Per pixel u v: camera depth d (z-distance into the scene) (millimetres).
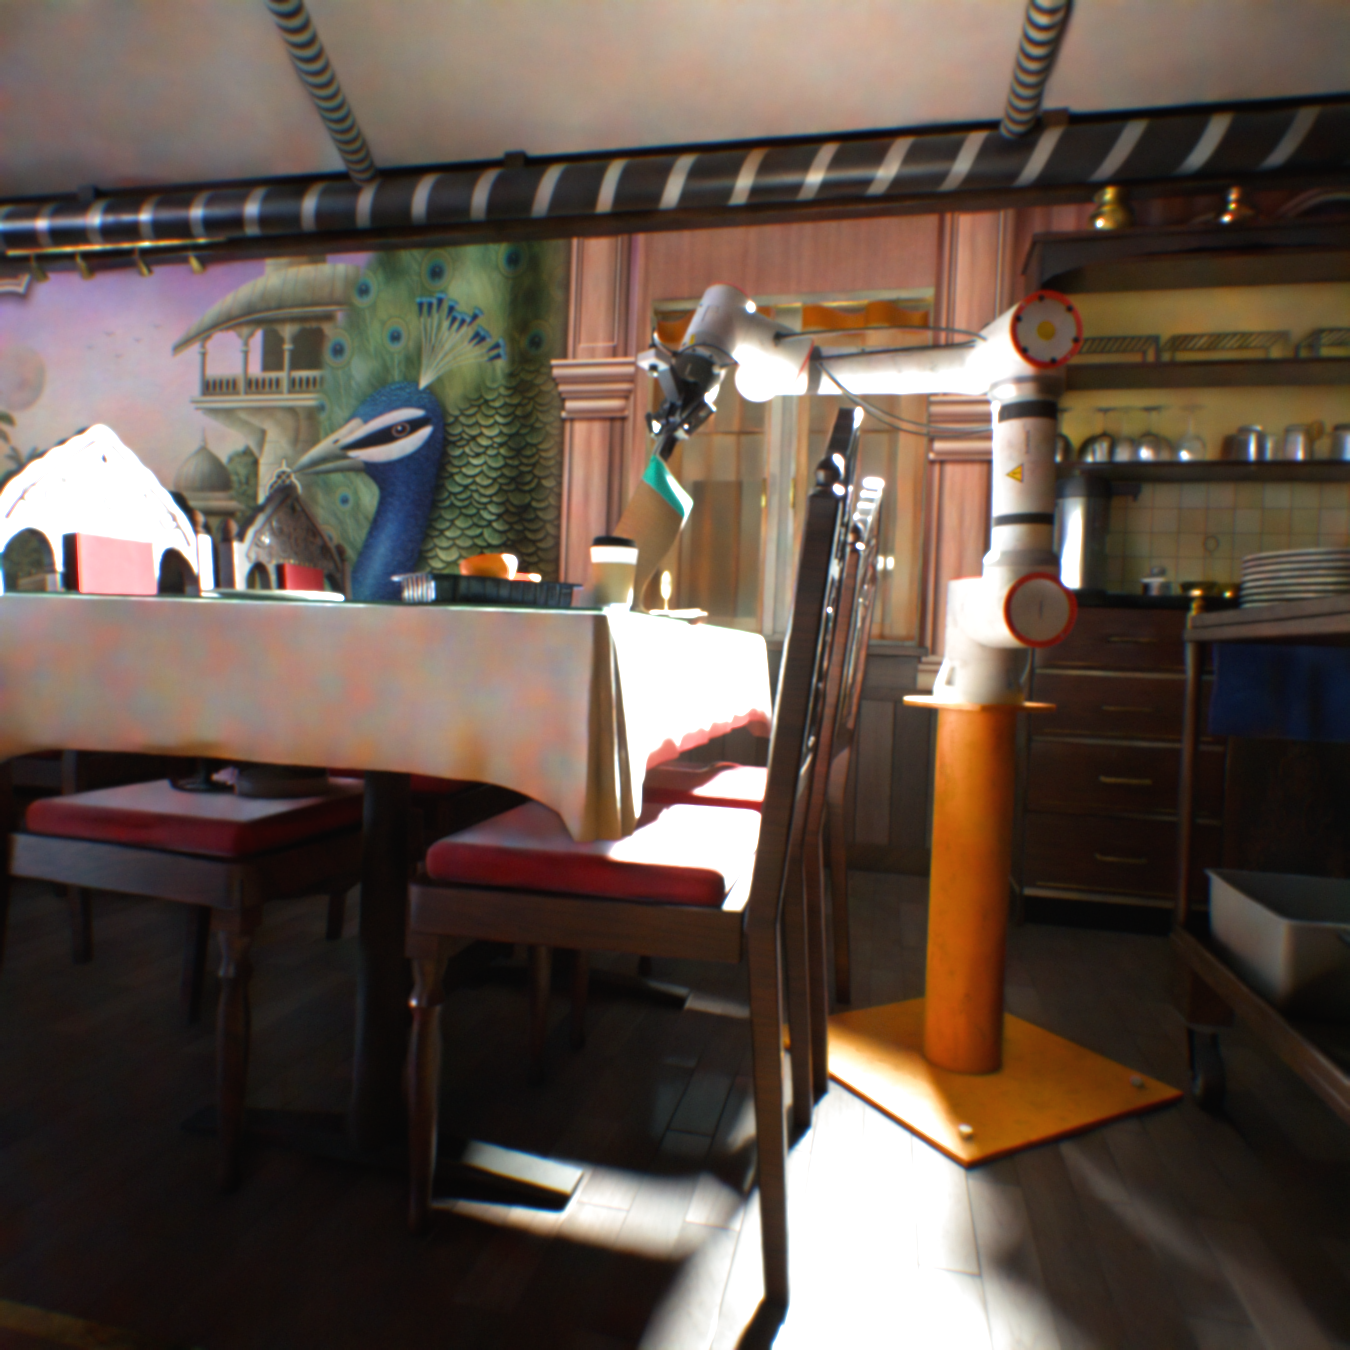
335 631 992
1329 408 2745
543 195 3013
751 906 1014
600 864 1069
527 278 3359
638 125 2878
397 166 3187
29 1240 1078
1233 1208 1238
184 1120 1323
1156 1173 1316
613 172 2949
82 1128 1322
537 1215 1163
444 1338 952
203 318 3676
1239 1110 1515
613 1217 1165
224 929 1166
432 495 3455
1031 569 1431
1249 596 1505
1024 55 2342
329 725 990
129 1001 1779
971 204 2949
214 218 3275
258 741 1008
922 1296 1043
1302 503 2763
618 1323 983
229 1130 1178
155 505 1578
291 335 3585
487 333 3398
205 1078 1484
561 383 3334
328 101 2650
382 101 2804
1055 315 1421
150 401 3737
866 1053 1647
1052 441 1448
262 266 3611
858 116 2784
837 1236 1145
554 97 2749
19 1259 1045
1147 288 2832
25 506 1346
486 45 2522
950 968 1591
